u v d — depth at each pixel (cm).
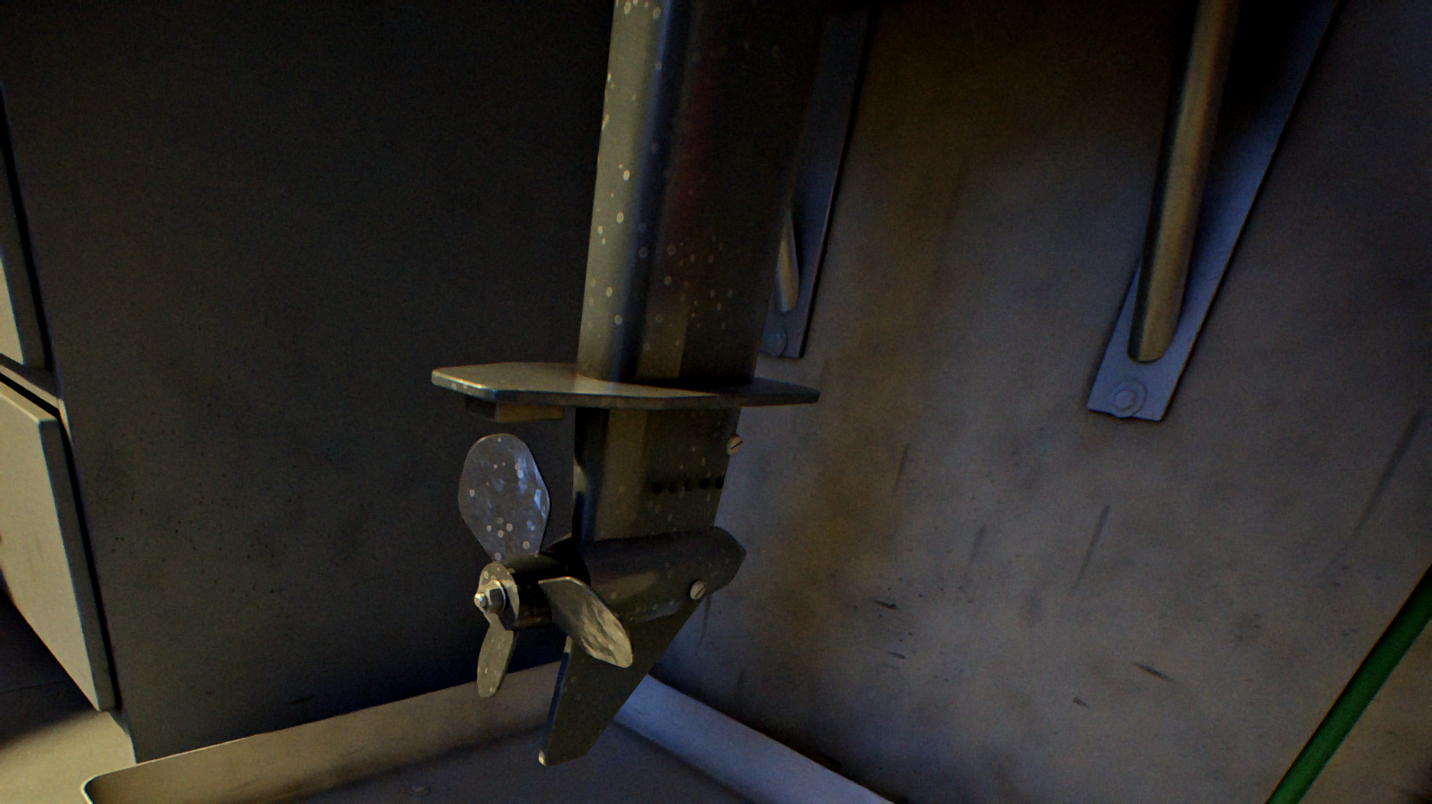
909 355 69.7
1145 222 56.1
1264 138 50.3
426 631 89.0
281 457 71.5
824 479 78.5
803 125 46.0
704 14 39.4
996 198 62.0
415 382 75.9
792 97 44.1
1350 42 47.2
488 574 51.2
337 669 84.3
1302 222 50.6
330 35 60.3
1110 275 58.3
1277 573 56.0
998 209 62.1
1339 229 49.6
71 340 58.9
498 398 41.7
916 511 72.9
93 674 70.9
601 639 48.8
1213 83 45.2
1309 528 54.2
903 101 64.8
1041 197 60.0
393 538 81.6
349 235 67.0
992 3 58.9
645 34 40.2
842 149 68.7
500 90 69.2
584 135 75.4
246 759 71.2
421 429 78.3
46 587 74.7
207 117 58.0
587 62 72.7
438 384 44.2
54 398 61.8
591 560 52.0
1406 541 51.1
